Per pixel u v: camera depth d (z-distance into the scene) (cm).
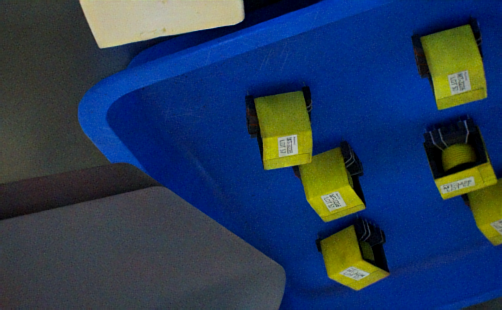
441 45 74.0
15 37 70.6
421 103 81.7
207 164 83.2
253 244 91.6
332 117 81.3
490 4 74.9
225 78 76.2
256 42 68.9
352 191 81.5
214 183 85.0
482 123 84.7
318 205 82.2
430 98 81.5
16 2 68.4
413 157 86.6
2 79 73.2
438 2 73.9
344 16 68.4
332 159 82.0
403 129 83.7
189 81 75.9
